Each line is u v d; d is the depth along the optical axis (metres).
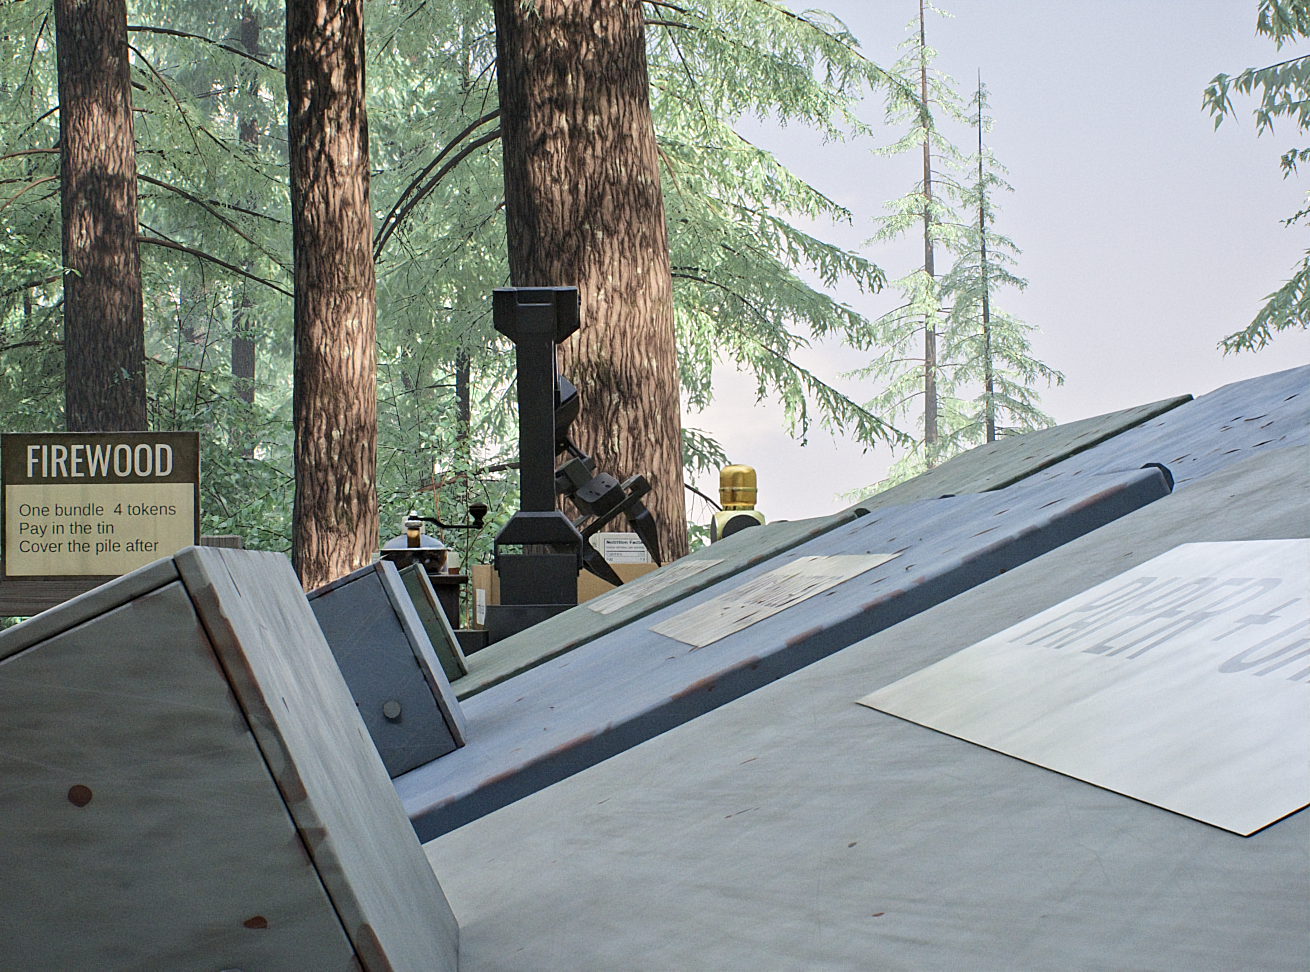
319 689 0.435
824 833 0.423
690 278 17.637
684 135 20.572
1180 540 0.607
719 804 0.517
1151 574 0.564
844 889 0.366
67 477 3.798
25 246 12.816
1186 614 0.478
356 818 0.391
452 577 2.896
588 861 0.520
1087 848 0.319
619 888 0.464
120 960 0.335
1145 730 0.379
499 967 0.435
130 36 37.941
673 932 0.394
